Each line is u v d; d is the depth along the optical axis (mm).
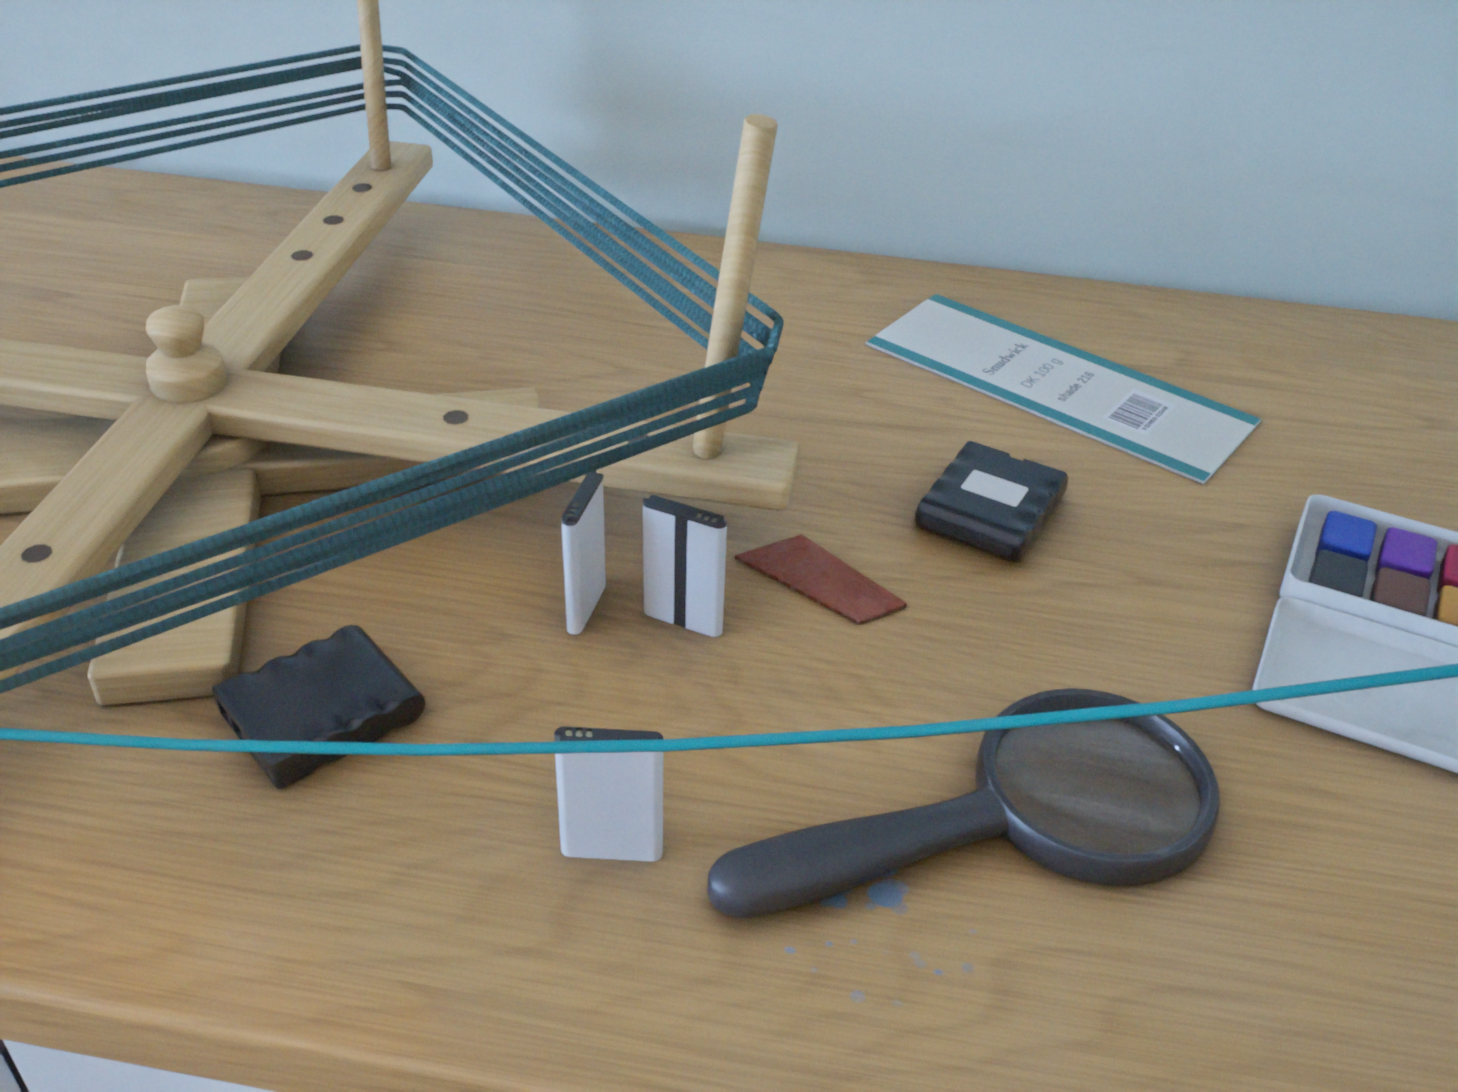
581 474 525
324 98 862
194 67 864
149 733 519
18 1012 441
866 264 819
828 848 467
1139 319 781
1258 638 580
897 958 455
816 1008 440
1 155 693
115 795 496
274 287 682
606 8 797
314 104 769
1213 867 488
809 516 633
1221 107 771
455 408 607
